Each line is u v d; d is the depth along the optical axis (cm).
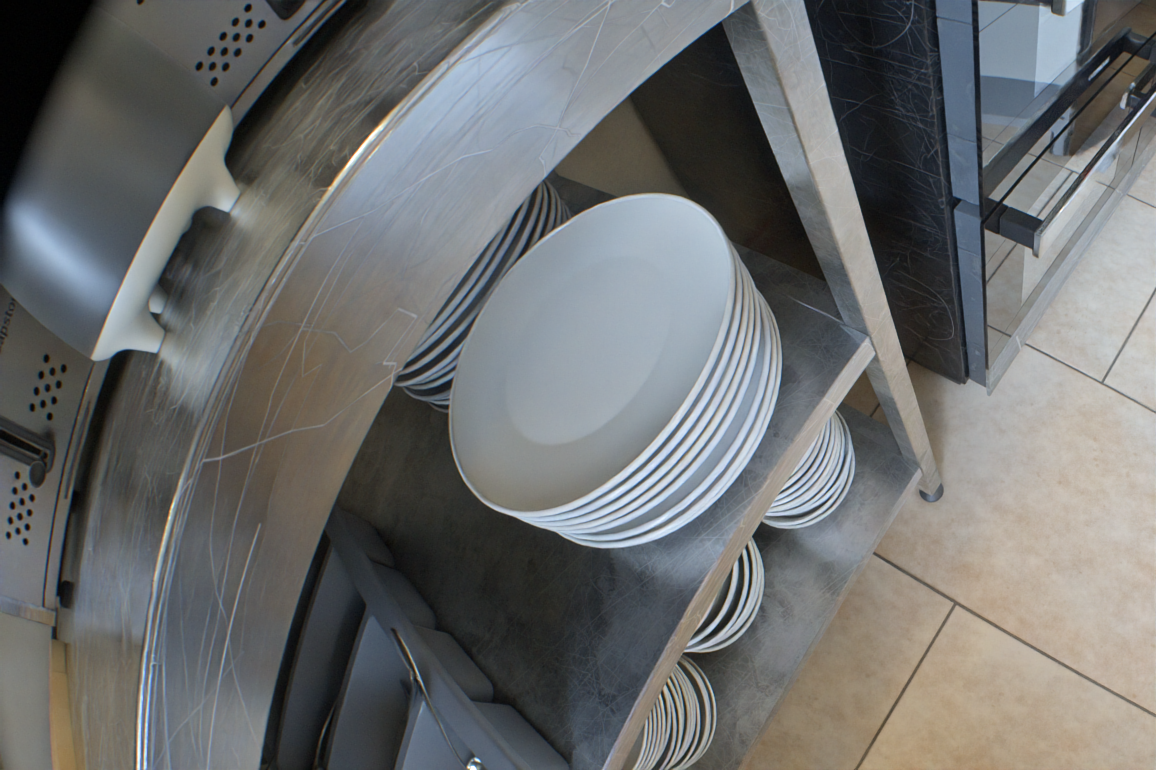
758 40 19.7
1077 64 50.8
